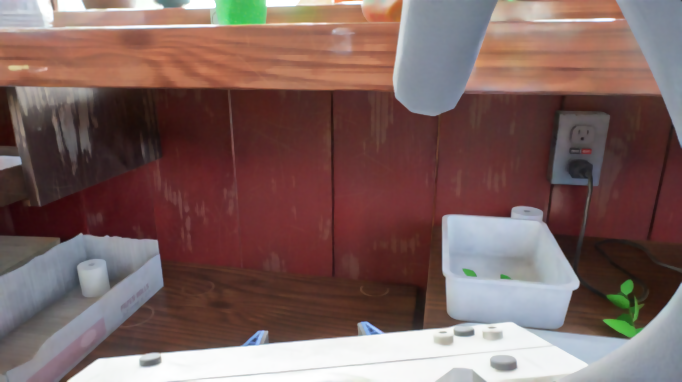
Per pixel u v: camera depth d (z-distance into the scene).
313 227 0.979
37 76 0.537
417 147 0.883
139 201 1.052
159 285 0.938
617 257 0.767
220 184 0.995
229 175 0.984
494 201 0.883
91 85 0.526
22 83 0.545
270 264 1.028
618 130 0.803
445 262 0.605
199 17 0.672
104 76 0.519
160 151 0.972
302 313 0.855
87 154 0.770
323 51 0.461
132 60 0.506
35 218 1.131
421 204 0.914
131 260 0.947
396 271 0.968
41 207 1.117
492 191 0.878
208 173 0.993
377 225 0.947
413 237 0.938
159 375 0.121
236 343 0.769
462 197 0.894
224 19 0.517
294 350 0.134
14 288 0.797
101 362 0.136
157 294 0.921
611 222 0.850
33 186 0.676
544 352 0.117
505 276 0.609
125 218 1.074
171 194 1.028
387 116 0.877
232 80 0.489
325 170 0.936
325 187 0.947
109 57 0.511
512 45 0.423
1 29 0.530
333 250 0.995
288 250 1.008
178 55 0.494
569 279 0.565
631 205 0.834
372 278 0.984
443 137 0.868
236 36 0.474
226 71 0.488
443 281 0.694
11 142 1.079
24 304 0.819
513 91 0.435
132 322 0.827
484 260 0.750
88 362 0.723
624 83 0.413
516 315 0.572
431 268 0.734
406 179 0.906
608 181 0.830
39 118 0.674
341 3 0.629
